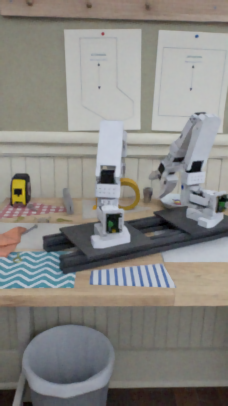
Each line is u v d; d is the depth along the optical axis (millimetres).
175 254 857
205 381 1473
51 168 1201
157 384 1461
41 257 827
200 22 1084
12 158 1186
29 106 1138
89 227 894
